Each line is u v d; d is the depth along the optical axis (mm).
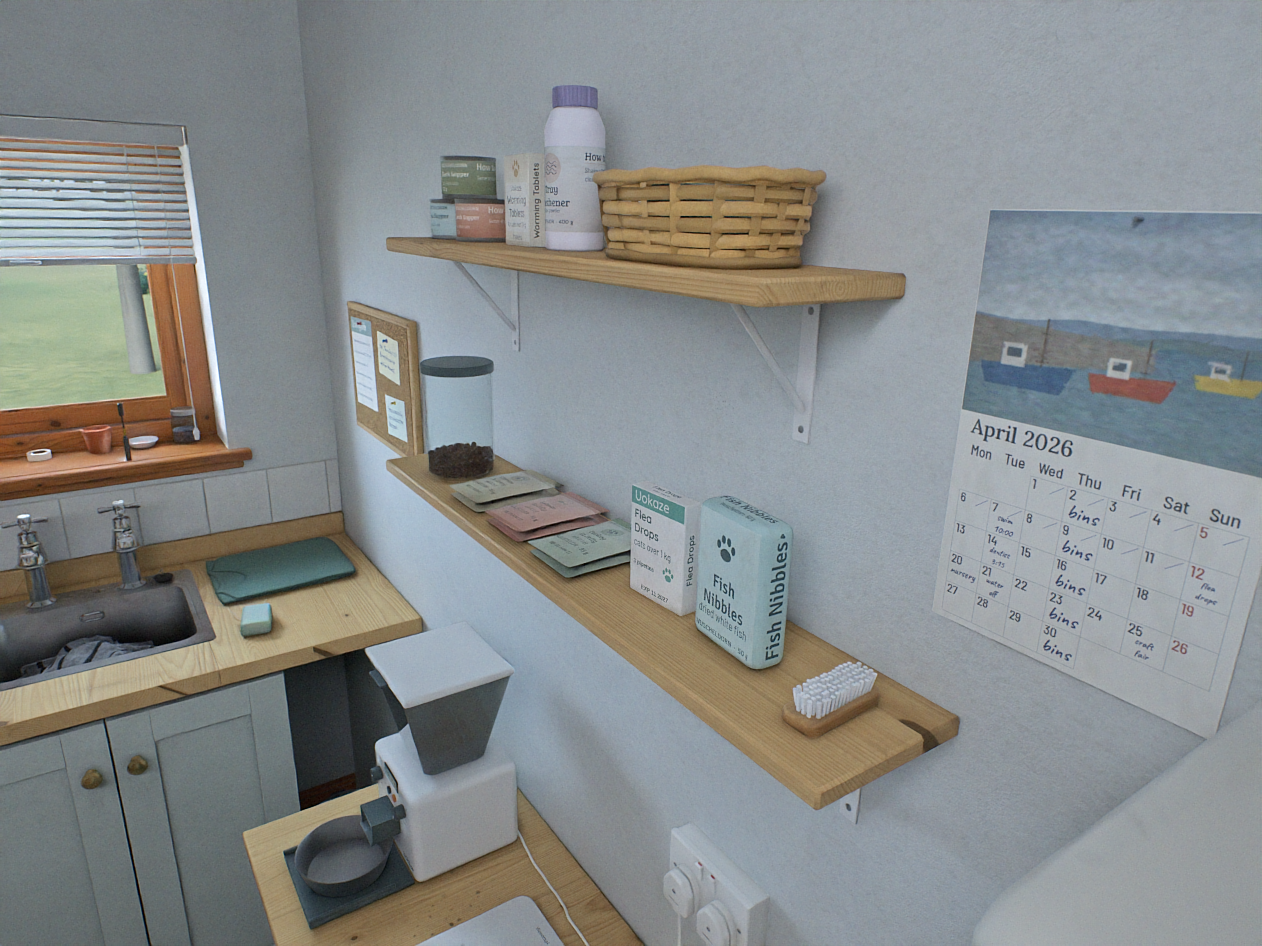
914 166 637
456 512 1109
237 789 1723
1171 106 488
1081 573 572
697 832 1028
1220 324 480
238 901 1790
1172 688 534
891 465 700
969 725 674
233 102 1919
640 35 892
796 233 672
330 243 2010
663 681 736
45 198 1785
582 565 924
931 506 673
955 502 648
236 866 1766
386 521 1976
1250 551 485
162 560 2070
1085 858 316
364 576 2046
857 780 612
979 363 612
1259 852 319
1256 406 472
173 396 2175
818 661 757
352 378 2031
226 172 1947
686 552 815
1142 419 524
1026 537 602
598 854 1289
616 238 747
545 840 1393
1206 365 489
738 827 966
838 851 829
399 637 1831
